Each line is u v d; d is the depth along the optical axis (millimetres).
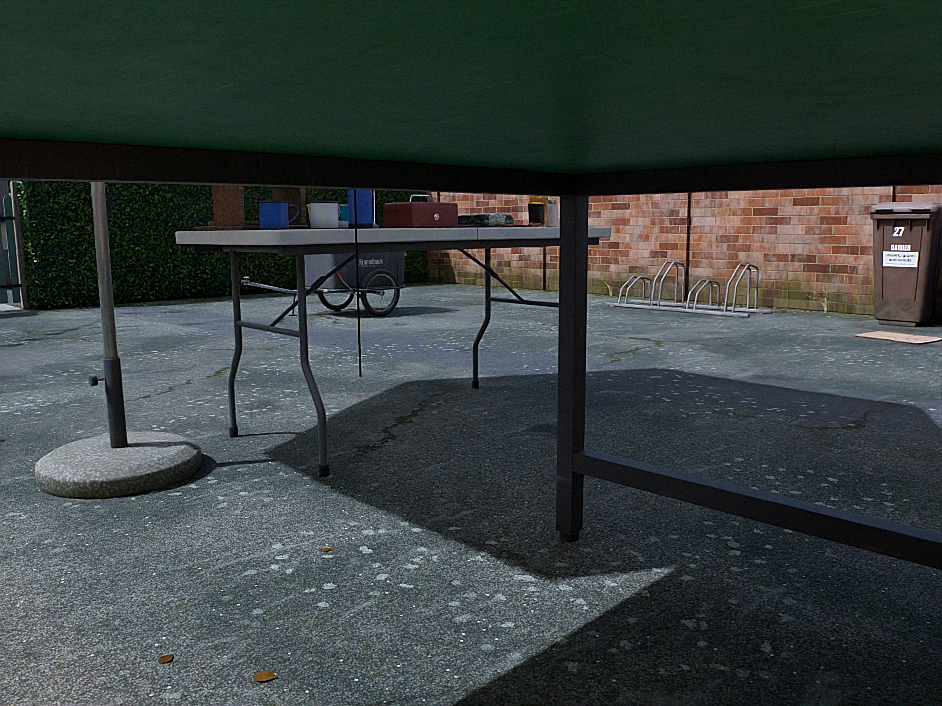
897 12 393
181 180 1034
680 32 442
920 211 5310
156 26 415
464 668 1277
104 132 853
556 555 1721
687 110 742
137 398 3368
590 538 1813
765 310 6420
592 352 4509
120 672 1261
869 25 420
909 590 1519
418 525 1904
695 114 769
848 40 455
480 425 2866
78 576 1619
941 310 5629
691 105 711
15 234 7309
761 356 4322
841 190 6366
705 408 3097
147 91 610
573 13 403
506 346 4764
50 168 915
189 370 4038
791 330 5392
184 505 2048
